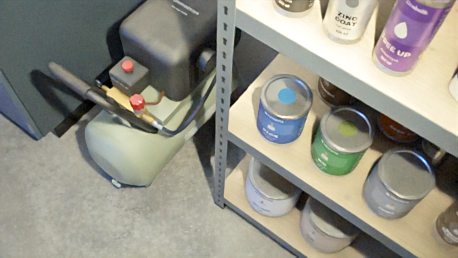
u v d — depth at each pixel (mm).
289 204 1371
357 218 1021
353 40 725
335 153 969
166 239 1497
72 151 1632
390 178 926
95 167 1607
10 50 1244
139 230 1507
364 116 990
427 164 942
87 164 1611
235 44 1430
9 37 1217
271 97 1007
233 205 1466
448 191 1053
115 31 1582
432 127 679
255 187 1323
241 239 1507
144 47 1218
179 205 1554
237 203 1460
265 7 761
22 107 1407
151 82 1337
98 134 1338
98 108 1721
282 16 753
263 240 1509
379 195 956
